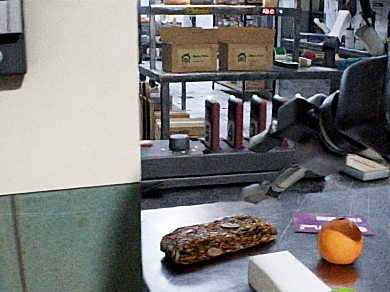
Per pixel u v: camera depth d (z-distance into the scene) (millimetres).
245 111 6094
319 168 377
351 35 4857
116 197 410
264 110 793
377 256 494
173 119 3277
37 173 387
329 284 446
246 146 815
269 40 2360
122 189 409
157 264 486
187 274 468
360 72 321
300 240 531
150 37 2352
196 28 2476
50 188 394
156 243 529
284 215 595
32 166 384
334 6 5067
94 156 394
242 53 2370
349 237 460
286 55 2580
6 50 334
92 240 418
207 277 462
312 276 410
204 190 777
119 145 396
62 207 402
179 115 4522
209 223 522
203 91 7510
